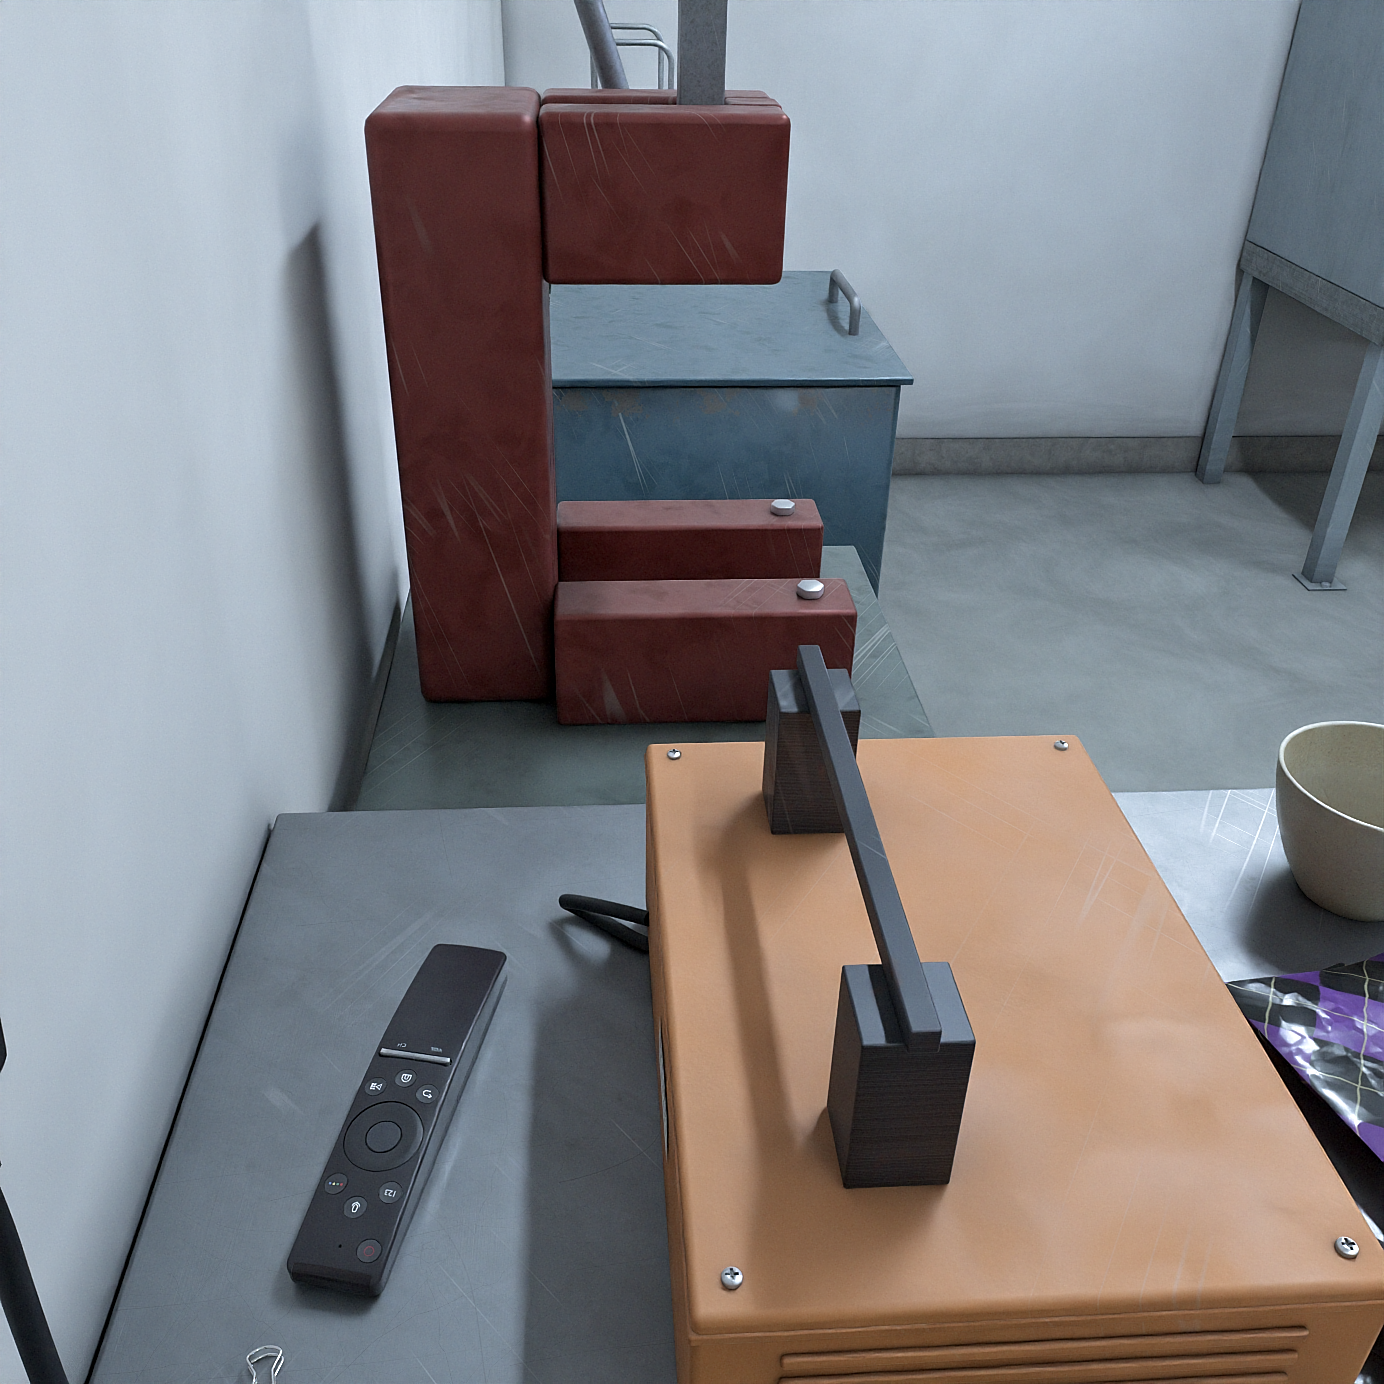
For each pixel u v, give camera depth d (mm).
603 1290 462
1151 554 3072
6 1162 384
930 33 2931
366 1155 487
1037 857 518
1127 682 2559
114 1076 471
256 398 690
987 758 578
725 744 584
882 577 2941
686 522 1012
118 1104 474
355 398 981
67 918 432
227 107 644
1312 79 2882
